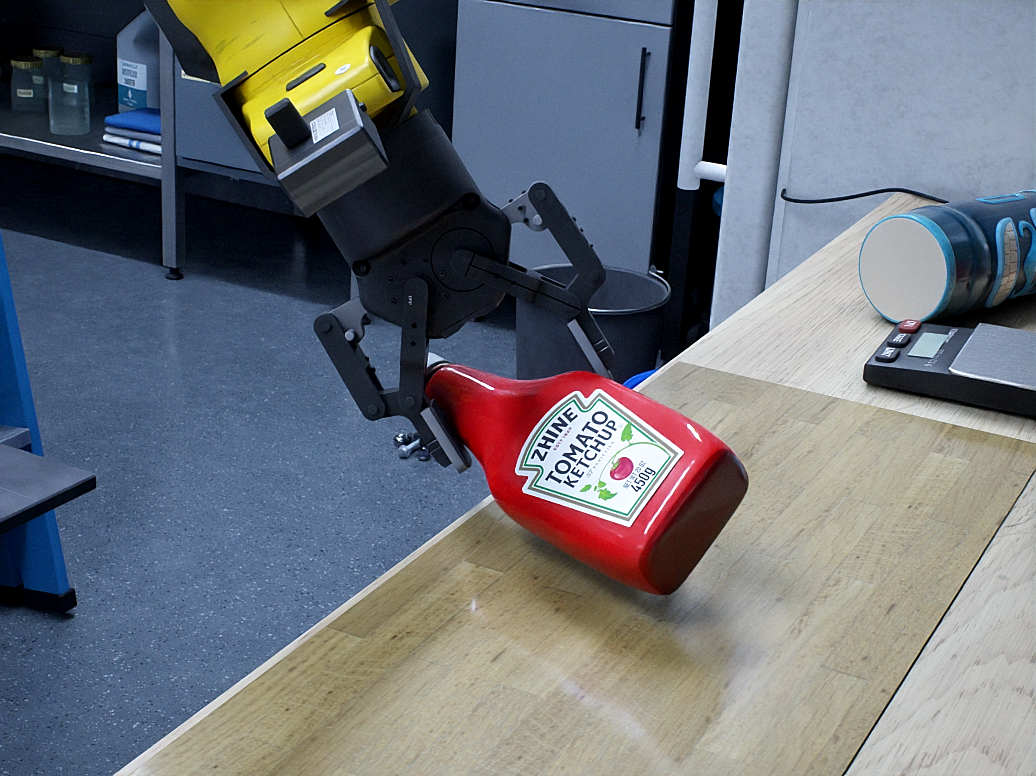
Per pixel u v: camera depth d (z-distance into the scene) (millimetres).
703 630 806
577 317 875
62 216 4441
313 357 3624
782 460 993
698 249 3834
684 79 3536
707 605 828
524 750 706
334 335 874
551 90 3574
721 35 3668
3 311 2399
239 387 3447
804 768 705
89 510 2907
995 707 760
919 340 1145
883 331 1215
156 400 3361
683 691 755
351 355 876
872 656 793
